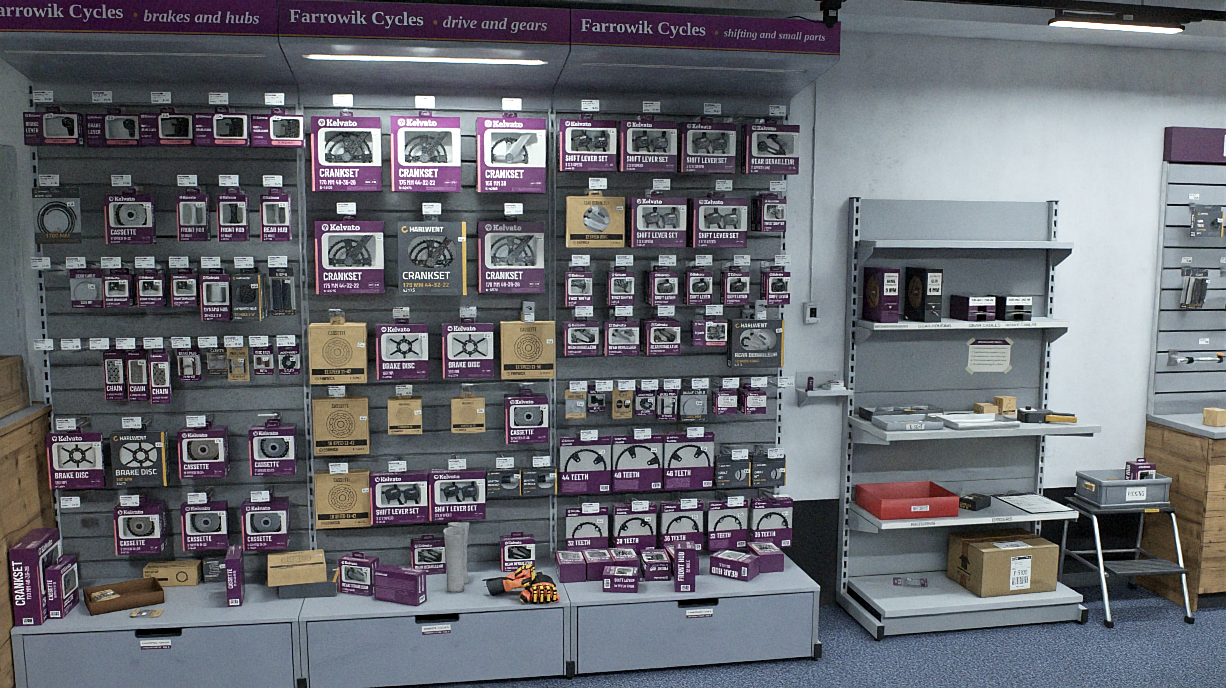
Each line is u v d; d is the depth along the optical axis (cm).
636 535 437.9
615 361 441.3
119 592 395.6
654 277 419.4
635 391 444.5
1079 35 447.7
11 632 359.2
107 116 382.7
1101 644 432.6
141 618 372.5
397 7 355.7
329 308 417.6
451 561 401.6
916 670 408.6
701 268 426.2
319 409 411.0
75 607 381.9
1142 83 477.0
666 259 415.6
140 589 400.0
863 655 423.3
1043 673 404.7
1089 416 493.4
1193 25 439.9
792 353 462.4
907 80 456.3
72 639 363.2
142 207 388.0
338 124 397.6
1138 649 426.9
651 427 447.7
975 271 469.8
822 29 383.3
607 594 402.9
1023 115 468.2
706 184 438.9
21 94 393.4
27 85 387.1
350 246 408.4
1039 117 469.8
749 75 403.5
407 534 434.6
